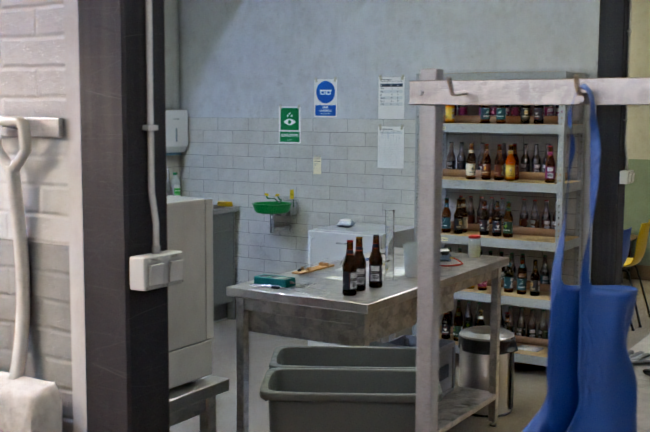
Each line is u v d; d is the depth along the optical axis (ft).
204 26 25.503
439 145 5.325
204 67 25.620
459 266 15.708
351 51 23.254
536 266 20.224
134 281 7.904
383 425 8.913
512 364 17.564
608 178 20.233
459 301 21.928
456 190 22.131
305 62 23.961
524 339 21.084
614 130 20.083
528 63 20.987
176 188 25.729
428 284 5.375
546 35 20.726
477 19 21.511
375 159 23.164
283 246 24.783
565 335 4.876
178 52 26.001
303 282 14.165
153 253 8.047
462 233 21.075
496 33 21.308
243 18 24.826
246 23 24.790
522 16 20.967
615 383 4.774
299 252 24.541
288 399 8.863
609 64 20.021
